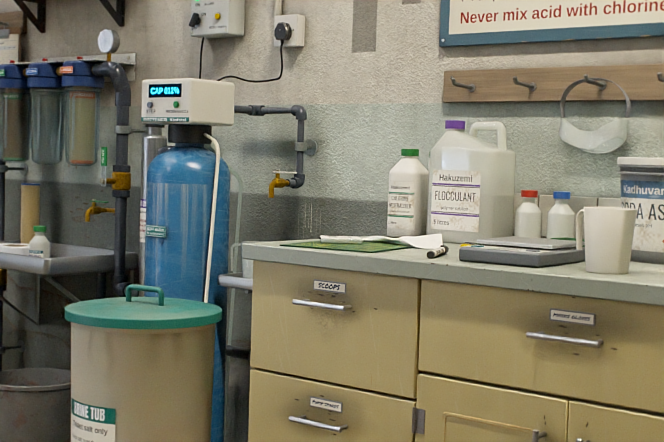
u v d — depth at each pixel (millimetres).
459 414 2013
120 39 3511
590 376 1846
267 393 2319
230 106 2951
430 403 2053
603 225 1894
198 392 2470
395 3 2822
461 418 2008
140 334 2379
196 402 2467
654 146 2392
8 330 3945
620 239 1890
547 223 2456
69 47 3678
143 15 3438
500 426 1957
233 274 2929
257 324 2332
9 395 3146
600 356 1834
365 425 2155
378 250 2216
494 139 2647
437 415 2044
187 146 2938
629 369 1802
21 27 3815
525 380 1926
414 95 2792
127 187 3357
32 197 3646
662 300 1751
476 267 1970
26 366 3881
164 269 2893
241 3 3144
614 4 2425
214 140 2891
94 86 3387
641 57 2406
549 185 2557
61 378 3403
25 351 3883
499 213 2484
